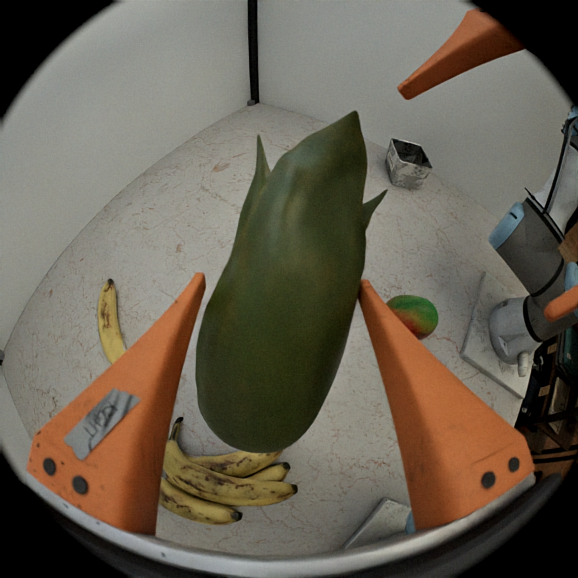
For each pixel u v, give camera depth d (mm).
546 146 286
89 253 441
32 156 246
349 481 290
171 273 426
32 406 278
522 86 228
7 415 209
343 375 362
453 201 541
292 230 82
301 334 85
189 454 291
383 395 349
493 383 349
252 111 686
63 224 410
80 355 347
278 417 89
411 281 435
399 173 507
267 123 648
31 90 141
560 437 551
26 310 370
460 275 446
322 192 84
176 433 294
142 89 386
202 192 513
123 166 486
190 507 201
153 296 405
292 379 87
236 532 243
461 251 472
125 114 397
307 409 94
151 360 59
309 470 298
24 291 360
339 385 356
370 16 312
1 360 294
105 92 312
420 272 444
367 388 354
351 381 358
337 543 237
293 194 82
